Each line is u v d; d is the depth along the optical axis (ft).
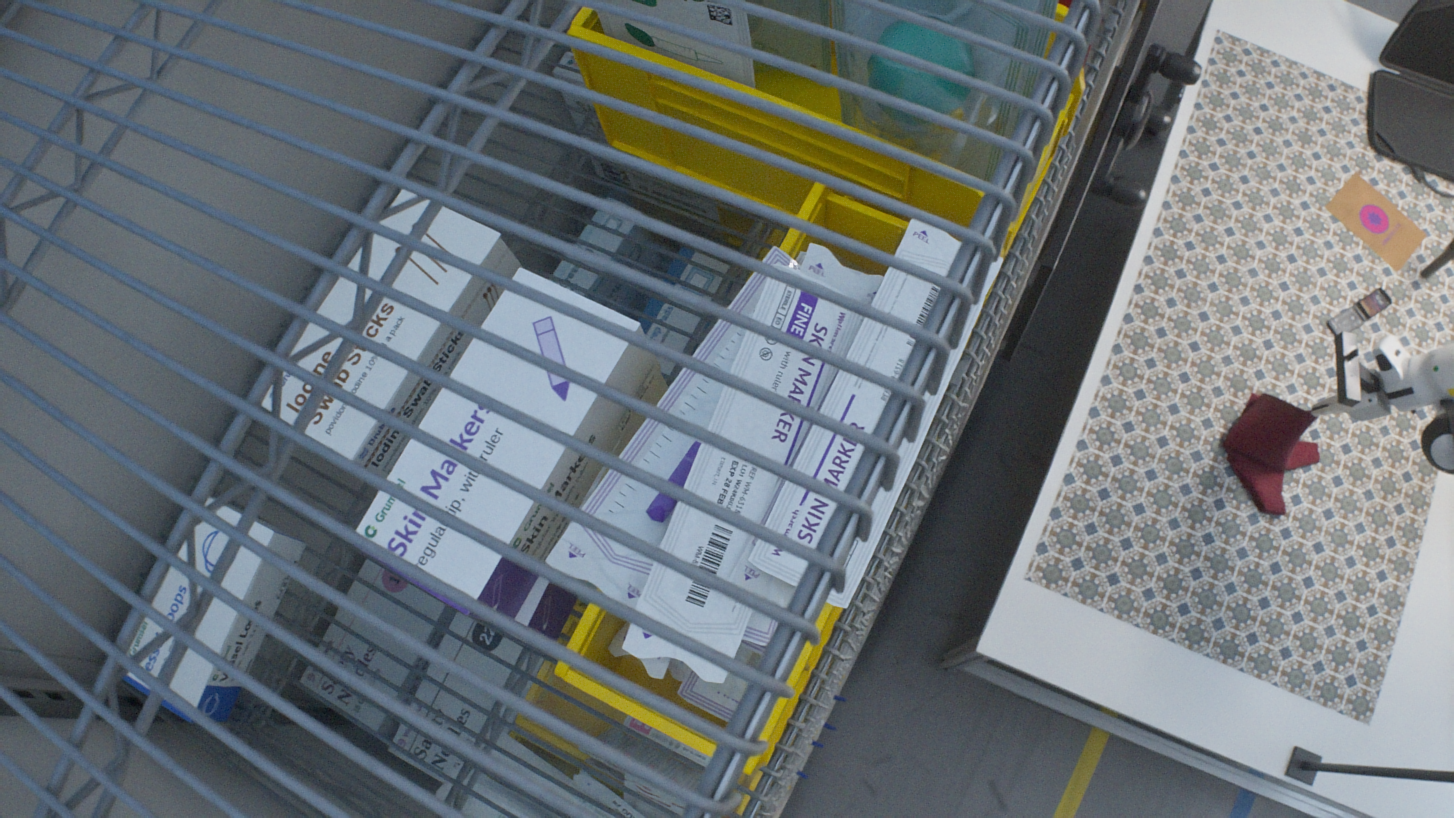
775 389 1.470
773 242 2.559
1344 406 4.910
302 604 1.850
